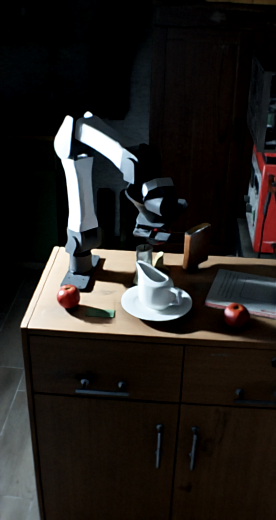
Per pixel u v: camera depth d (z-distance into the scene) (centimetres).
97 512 180.3
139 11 340.2
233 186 323.3
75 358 153.0
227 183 322.7
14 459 234.1
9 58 358.2
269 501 172.8
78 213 161.5
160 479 171.3
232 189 324.1
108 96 346.8
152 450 166.0
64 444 167.6
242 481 169.5
